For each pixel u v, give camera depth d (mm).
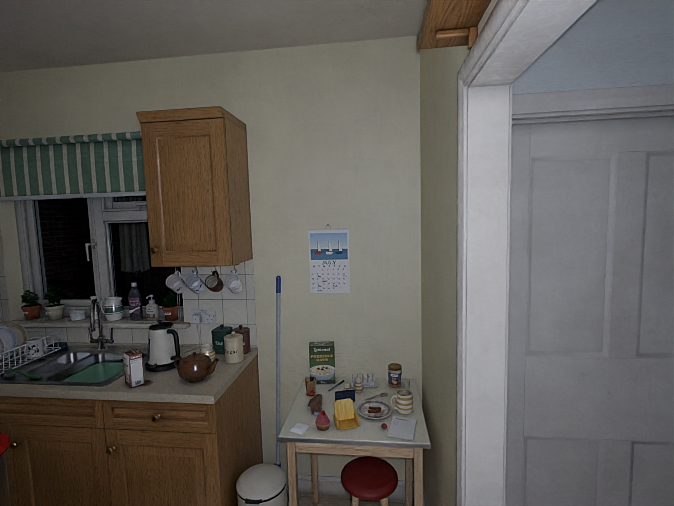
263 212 2087
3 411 1750
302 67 1982
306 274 2092
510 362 1390
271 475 1751
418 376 2070
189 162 1782
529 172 1318
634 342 1330
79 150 2173
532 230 1343
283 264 2103
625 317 1325
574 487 1416
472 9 767
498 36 679
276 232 2090
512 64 795
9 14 1601
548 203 1327
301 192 2049
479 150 945
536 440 1416
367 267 2045
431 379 1682
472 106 937
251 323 2153
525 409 1401
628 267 1308
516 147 1314
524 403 1399
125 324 2202
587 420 1377
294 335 2136
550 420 1393
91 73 2133
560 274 1346
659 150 1260
